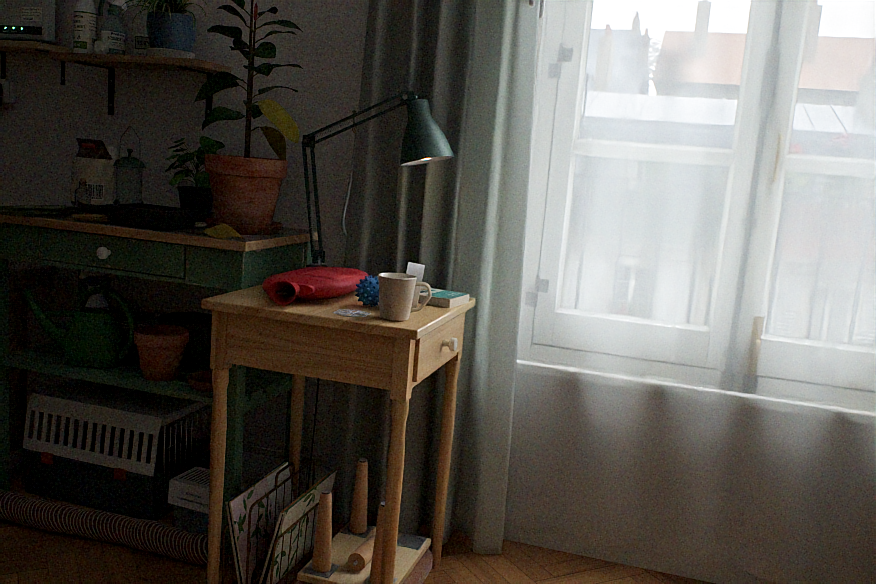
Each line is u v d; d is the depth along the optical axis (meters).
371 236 2.168
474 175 2.045
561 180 2.162
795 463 1.975
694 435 2.036
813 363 2.039
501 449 2.122
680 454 2.062
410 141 1.907
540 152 2.174
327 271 1.854
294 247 2.231
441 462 2.045
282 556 1.907
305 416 2.445
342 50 2.261
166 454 2.530
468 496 2.257
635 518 2.192
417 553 1.966
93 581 1.905
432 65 2.120
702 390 2.015
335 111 2.290
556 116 2.144
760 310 2.059
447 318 1.785
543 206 2.190
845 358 2.016
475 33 1.963
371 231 2.162
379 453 2.205
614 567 2.180
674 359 2.137
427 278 2.095
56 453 2.275
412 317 1.708
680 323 2.141
